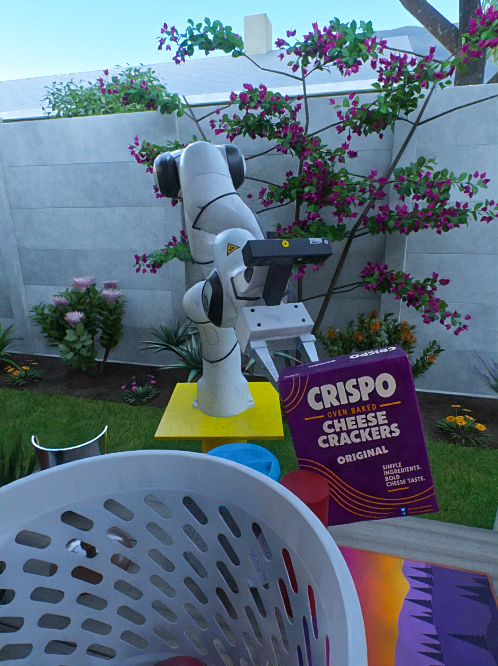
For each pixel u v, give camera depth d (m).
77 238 3.250
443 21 5.642
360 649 0.196
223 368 1.146
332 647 0.228
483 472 1.990
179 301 3.124
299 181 2.471
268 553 0.532
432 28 5.733
